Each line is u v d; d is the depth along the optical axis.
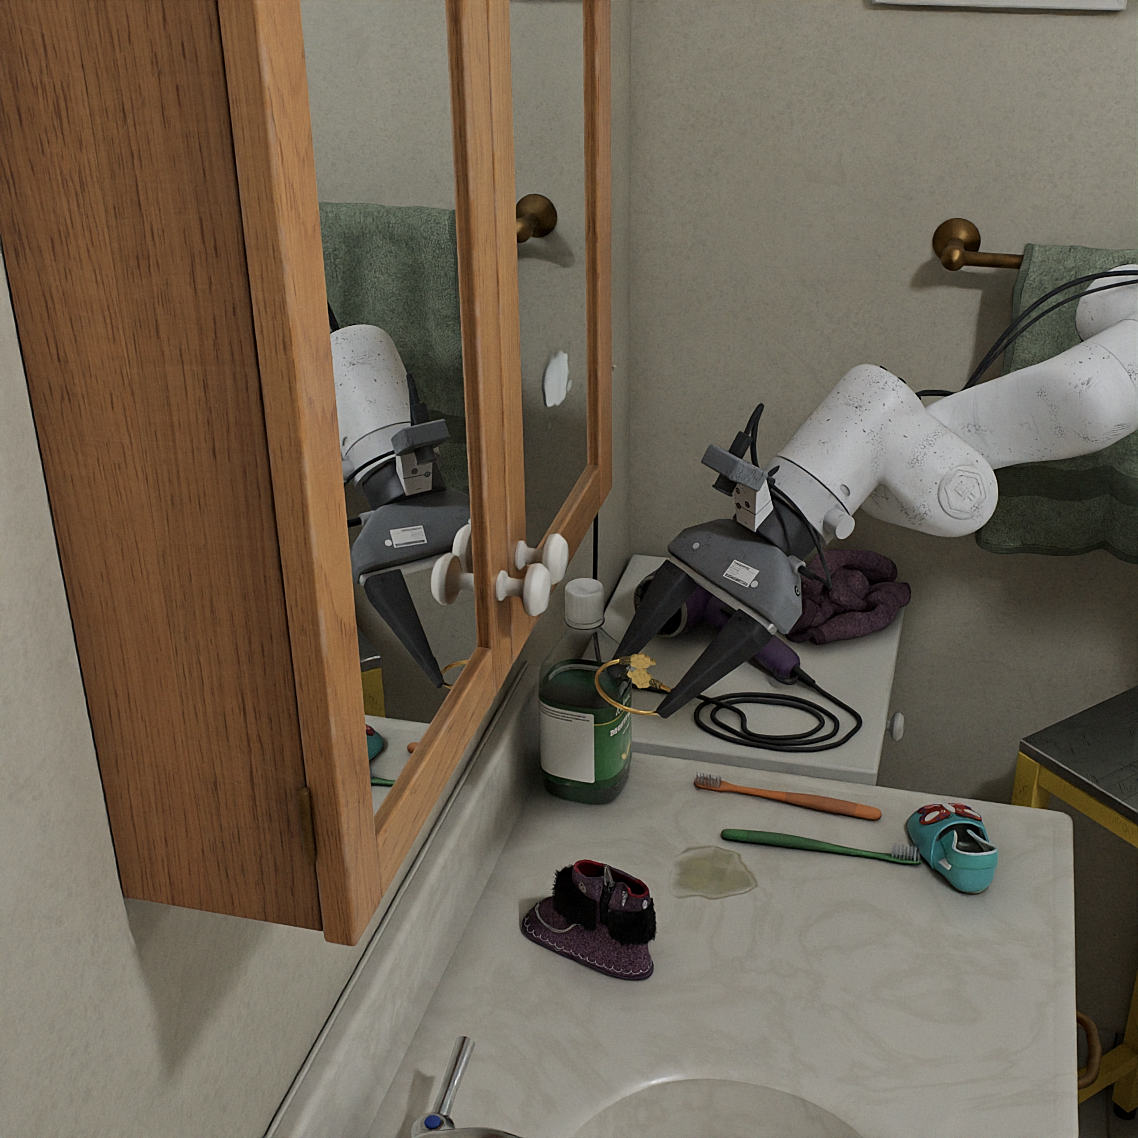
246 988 1.055
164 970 0.936
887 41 1.750
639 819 1.572
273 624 0.762
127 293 0.698
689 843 1.538
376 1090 1.259
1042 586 2.001
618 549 2.060
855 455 1.207
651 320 1.971
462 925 1.435
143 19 0.638
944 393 1.336
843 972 1.379
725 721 1.757
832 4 1.747
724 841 1.540
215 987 1.007
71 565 0.777
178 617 0.775
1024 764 1.788
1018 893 1.467
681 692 1.193
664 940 1.418
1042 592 2.005
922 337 1.893
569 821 1.571
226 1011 1.028
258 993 1.075
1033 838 1.537
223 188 0.663
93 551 0.770
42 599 0.768
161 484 0.741
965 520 1.224
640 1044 1.308
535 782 1.629
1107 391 1.258
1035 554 1.983
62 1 0.643
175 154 0.661
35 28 0.652
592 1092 1.264
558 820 1.573
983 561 2.006
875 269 1.870
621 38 1.776
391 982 1.275
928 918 1.438
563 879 1.393
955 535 1.234
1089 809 1.724
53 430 0.742
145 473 0.740
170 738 0.813
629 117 1.856
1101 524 1.863
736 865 1.507
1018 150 1.768
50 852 0.800
